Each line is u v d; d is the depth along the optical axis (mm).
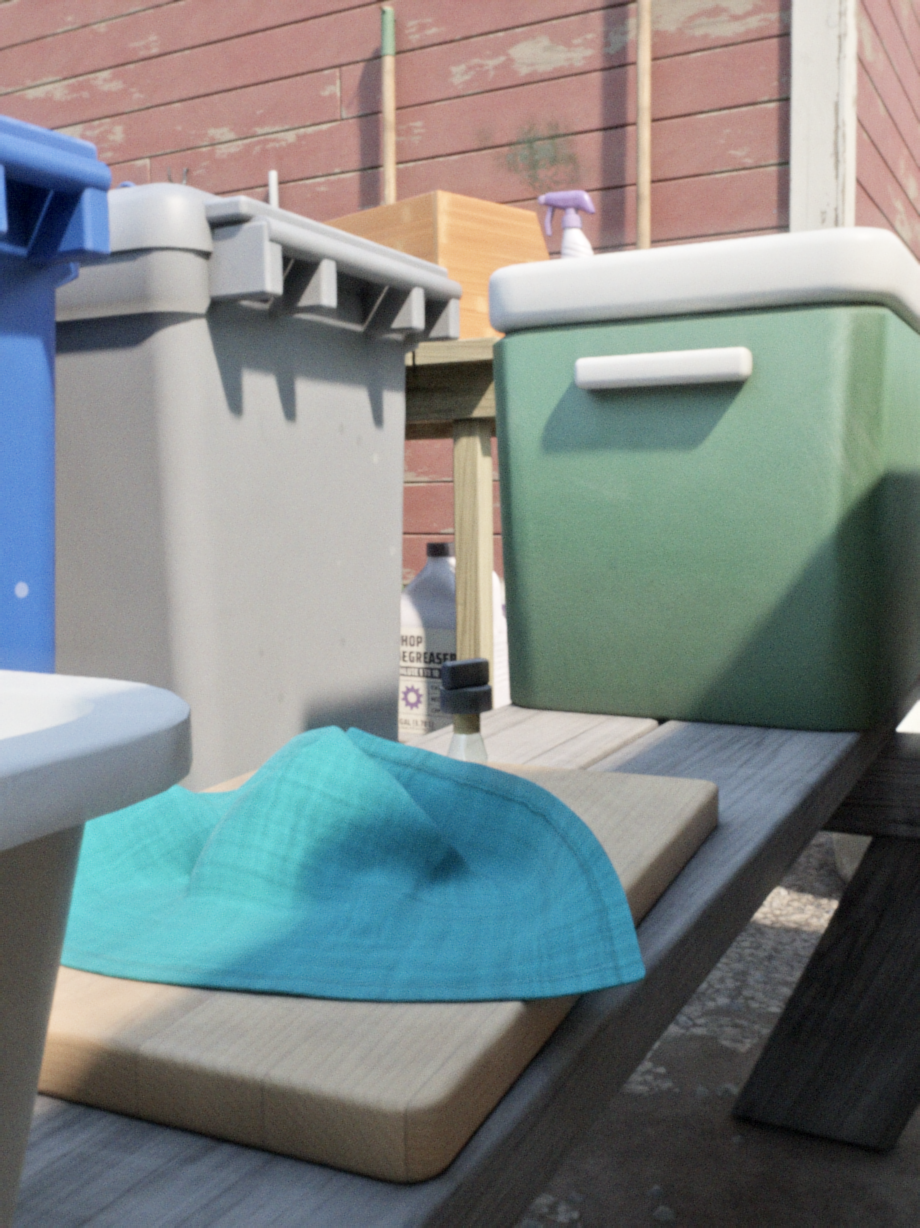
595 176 2554
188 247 1027
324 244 1096
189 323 1054
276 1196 296
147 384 1061
